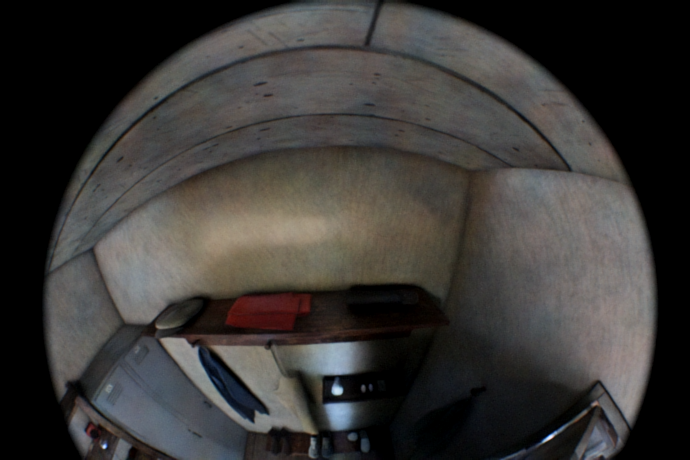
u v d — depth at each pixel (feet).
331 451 4.480
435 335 2.823
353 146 1.273
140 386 1.486
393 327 1.569
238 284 1.958
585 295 0.468
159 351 2.208
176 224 1.343
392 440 5.094
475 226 1.629
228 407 3.927
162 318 1.336
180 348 2.464
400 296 1.771
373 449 5.032
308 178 1.423
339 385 2.891
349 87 0.400
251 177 1.307
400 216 1.739
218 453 3.076
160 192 1.023
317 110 0.607
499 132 0.456
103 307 1.222
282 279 2.011
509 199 1.036
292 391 2.918
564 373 0.607
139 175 0.441
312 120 0.729
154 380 1.892
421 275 2.188
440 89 0.311
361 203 1.631
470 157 1.028
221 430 3.656
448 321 1.627
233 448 3.870
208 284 1.881
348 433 5.161
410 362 3.253
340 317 1.690
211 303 1.918
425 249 1.986
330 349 2.766
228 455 3.467
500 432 1.150
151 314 1.936
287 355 2.756
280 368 2.940
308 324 1.593
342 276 2.086
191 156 0.687
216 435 3.341
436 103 0.431
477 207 1.512
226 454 3.398
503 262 1.313
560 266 0.674
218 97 0.254
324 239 1.812
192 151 0.624
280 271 1.951
